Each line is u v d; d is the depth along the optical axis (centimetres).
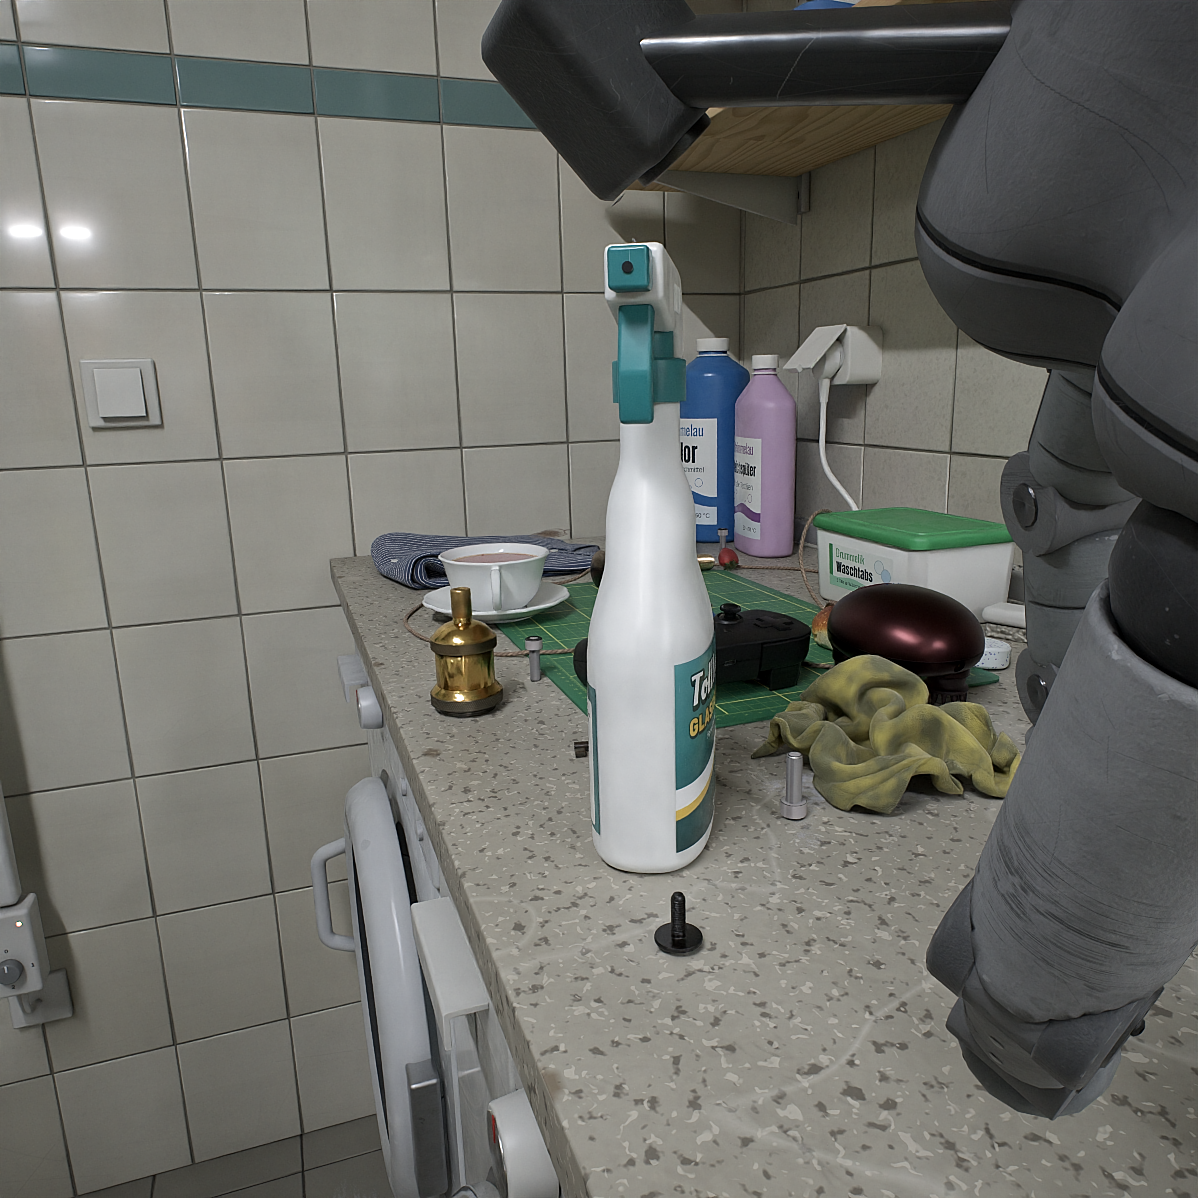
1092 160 8.6
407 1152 84.1
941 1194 25.2
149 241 109.4
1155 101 8.0
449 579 86.4
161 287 110.8
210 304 113.0
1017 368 87.8
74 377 109.7
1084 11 8.4
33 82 102.5
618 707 39.8
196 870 126.9
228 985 131.8
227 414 116.2
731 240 133.9
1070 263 9.3
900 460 105.5
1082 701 9.1
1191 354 7.1
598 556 98.1
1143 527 8.3
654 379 39.9
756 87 10.6
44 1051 125.1
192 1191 131.3
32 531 111.6
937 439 99.4
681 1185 25.7
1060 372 16.5
